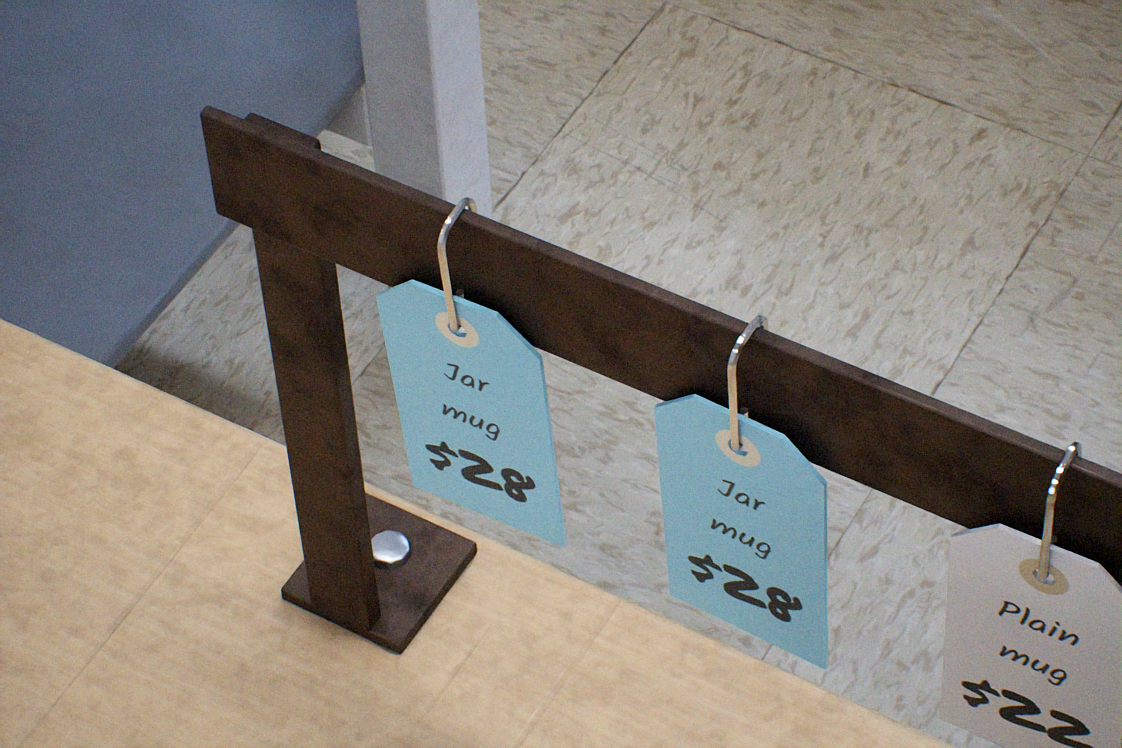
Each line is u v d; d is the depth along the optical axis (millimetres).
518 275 388
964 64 1889
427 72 1527
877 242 1785
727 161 1835
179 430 514
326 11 1586
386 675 478
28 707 476
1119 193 1807
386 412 1704
